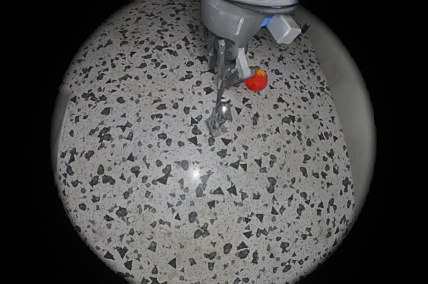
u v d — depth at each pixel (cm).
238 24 12.9
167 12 55.4
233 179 41.4
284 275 36.0
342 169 47.8
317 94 54.9
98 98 41.6
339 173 47.2
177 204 37.6
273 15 15.3
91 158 37.0
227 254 35.9
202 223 37.2
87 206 33.7
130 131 40.6
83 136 38.1
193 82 47.6
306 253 38.5
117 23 50.6
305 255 38.3
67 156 35.9
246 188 41.2
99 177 36.2
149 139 40.8
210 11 12.5
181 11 56.6
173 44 50.8
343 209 43.9
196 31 54.1
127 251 32.6
